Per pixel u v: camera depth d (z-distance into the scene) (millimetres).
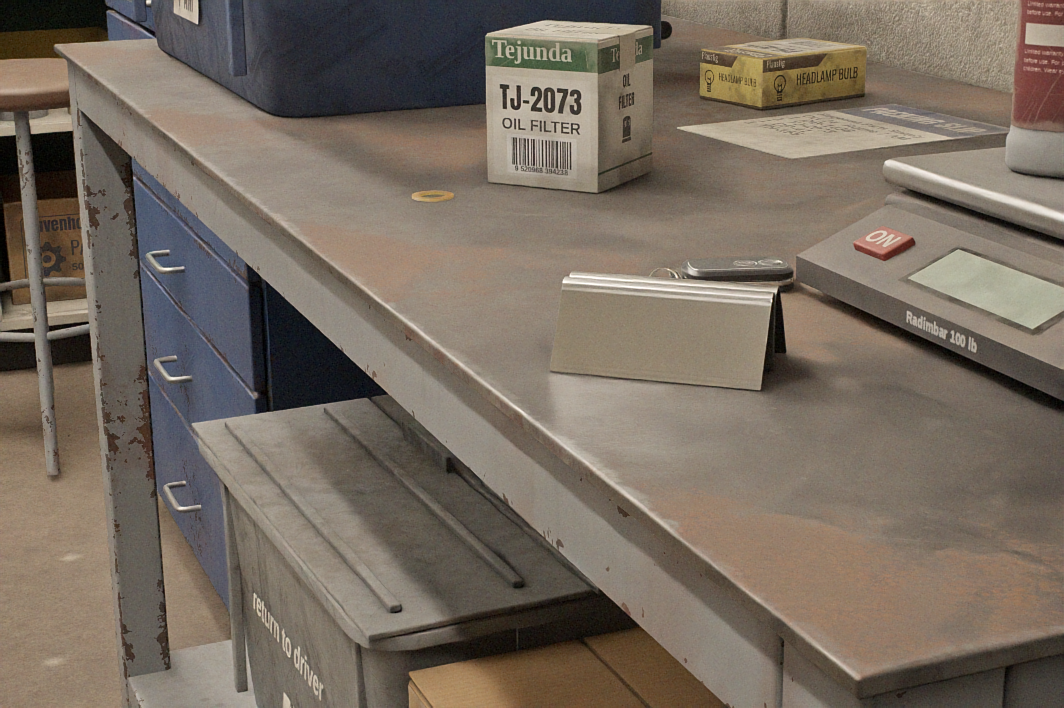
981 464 645
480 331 814
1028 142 851
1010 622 522
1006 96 1437
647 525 607
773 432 680
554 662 1399
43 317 3006
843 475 636
